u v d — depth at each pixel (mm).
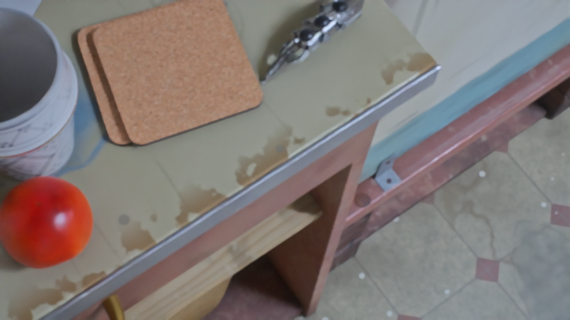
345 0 630
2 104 592
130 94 610
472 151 1535
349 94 627
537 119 1566
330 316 1436
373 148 1082
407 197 1498
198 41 627
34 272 570
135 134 599
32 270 571
